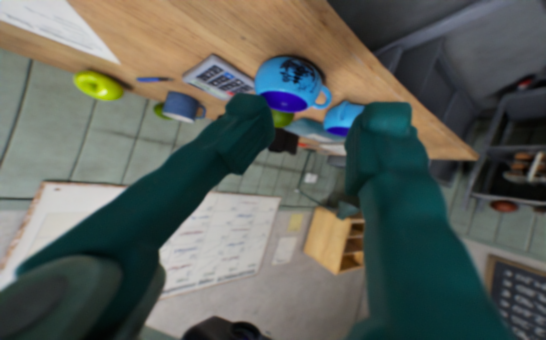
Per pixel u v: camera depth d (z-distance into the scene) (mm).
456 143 556
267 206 1046
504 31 899
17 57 543
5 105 542
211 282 934
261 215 1033
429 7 829
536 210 1040
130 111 662
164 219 58
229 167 79
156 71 430
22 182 574
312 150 1110
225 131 75
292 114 438
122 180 682
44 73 565
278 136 695
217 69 332
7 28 410
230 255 966
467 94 1346
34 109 564
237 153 74
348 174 71
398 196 51
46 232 607
